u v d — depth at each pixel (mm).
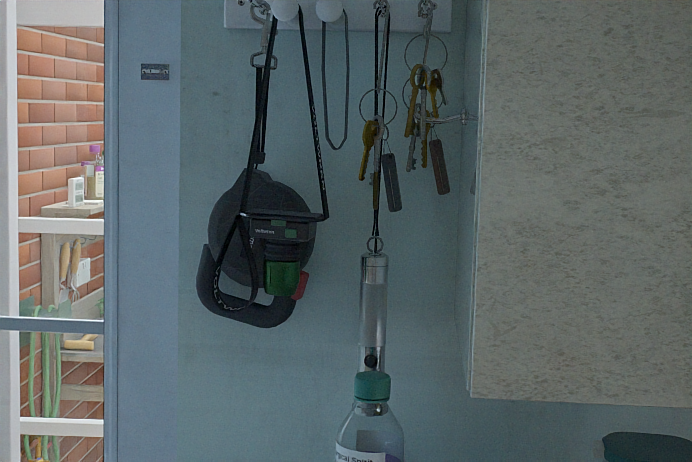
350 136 1006
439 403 1030
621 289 710
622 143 699
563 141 702
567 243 709
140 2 1207
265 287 939
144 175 1230
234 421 1048
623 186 702
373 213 1013
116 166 1230
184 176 1023
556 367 720
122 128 1225
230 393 1045
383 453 880
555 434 1024
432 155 967
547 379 721
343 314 1027
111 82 1220
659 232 704
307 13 981
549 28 694
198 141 1018
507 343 720
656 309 710
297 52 1000
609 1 689
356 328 1027
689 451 883
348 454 886
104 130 1242
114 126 1224
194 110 1015
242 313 993
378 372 912
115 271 1245
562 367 719
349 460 885
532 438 1027
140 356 1256
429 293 1018
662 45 689
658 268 707
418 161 1004
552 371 720
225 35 1004
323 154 1010
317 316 1029
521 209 709
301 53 1000
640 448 887
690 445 899
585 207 706
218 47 1006
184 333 1041
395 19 975
